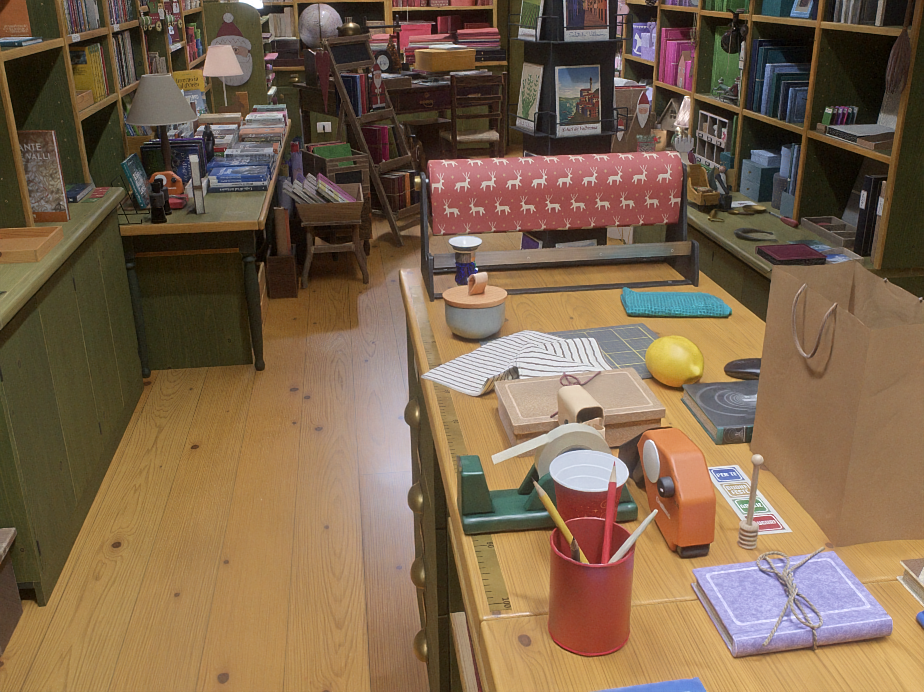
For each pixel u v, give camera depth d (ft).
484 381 4.566
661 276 6.136
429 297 5.750
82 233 9.041
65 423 8.523
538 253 5.780
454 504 3.544
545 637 2.824
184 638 7.356
